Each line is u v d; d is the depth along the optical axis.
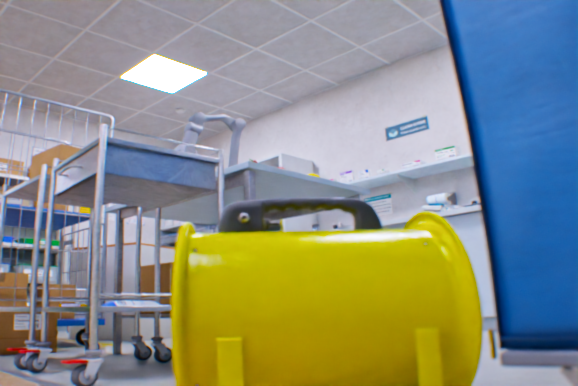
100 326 3.337
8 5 3.262
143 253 3.404
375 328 0.660
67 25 3.588
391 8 3.549
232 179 1.908
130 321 3.238
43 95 4.781
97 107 5.152
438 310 0.672
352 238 0.761
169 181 1.637
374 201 4.308
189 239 0.749
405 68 4.328
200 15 3.571
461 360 0.675
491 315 2.865
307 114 5.075
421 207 3.983
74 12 3.427
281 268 0.691
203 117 2.426
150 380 1.418
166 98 5.015
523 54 0.633
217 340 0.634
